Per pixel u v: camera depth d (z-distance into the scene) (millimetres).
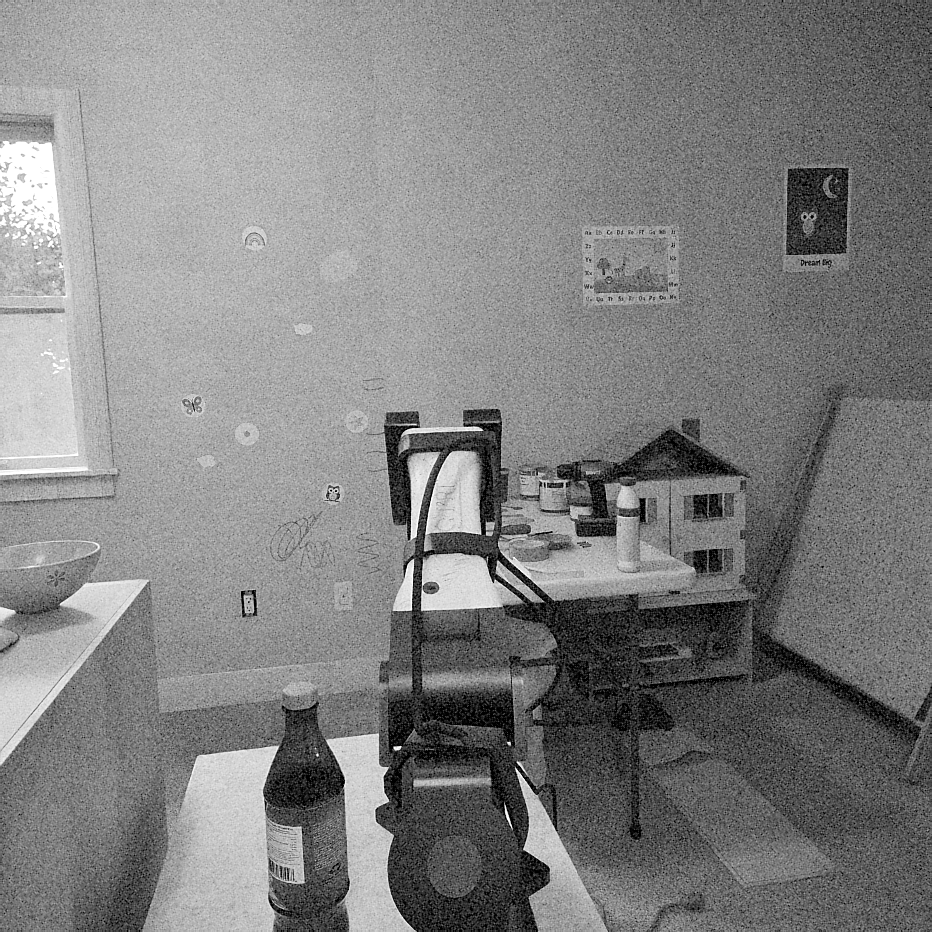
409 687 419
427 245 2924
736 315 3194
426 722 378
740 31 3065
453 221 2933
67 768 635
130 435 2798
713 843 2035
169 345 2789
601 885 1890
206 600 2913
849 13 3142
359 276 2889
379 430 2966
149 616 943
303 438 2915
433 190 2906
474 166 2925
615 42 2976
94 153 2678
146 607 929
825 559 2982
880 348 3336
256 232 2803
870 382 3345
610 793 2283
